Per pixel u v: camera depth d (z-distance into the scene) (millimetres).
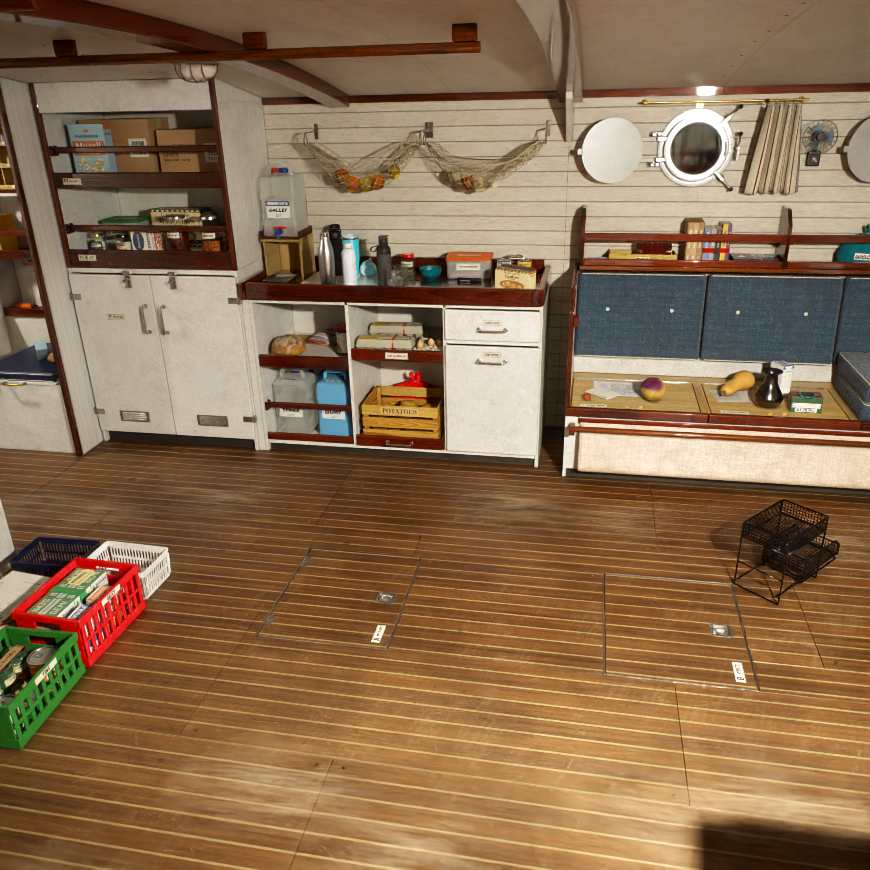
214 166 4045
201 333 4118
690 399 3946
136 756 2361
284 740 2406
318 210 4325
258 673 2687
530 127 3949
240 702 2561
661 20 2419
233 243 3907
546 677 2636
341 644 2819
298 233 4114
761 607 2960
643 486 3872
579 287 4152
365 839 2081
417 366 4572
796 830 2076
